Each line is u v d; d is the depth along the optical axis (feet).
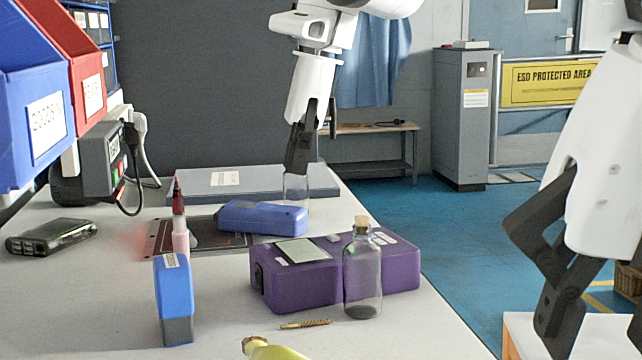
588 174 1.037
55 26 1.957
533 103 15.157
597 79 1.049
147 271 2.626
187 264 2.002
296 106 3.036
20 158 1.103
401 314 2.184
